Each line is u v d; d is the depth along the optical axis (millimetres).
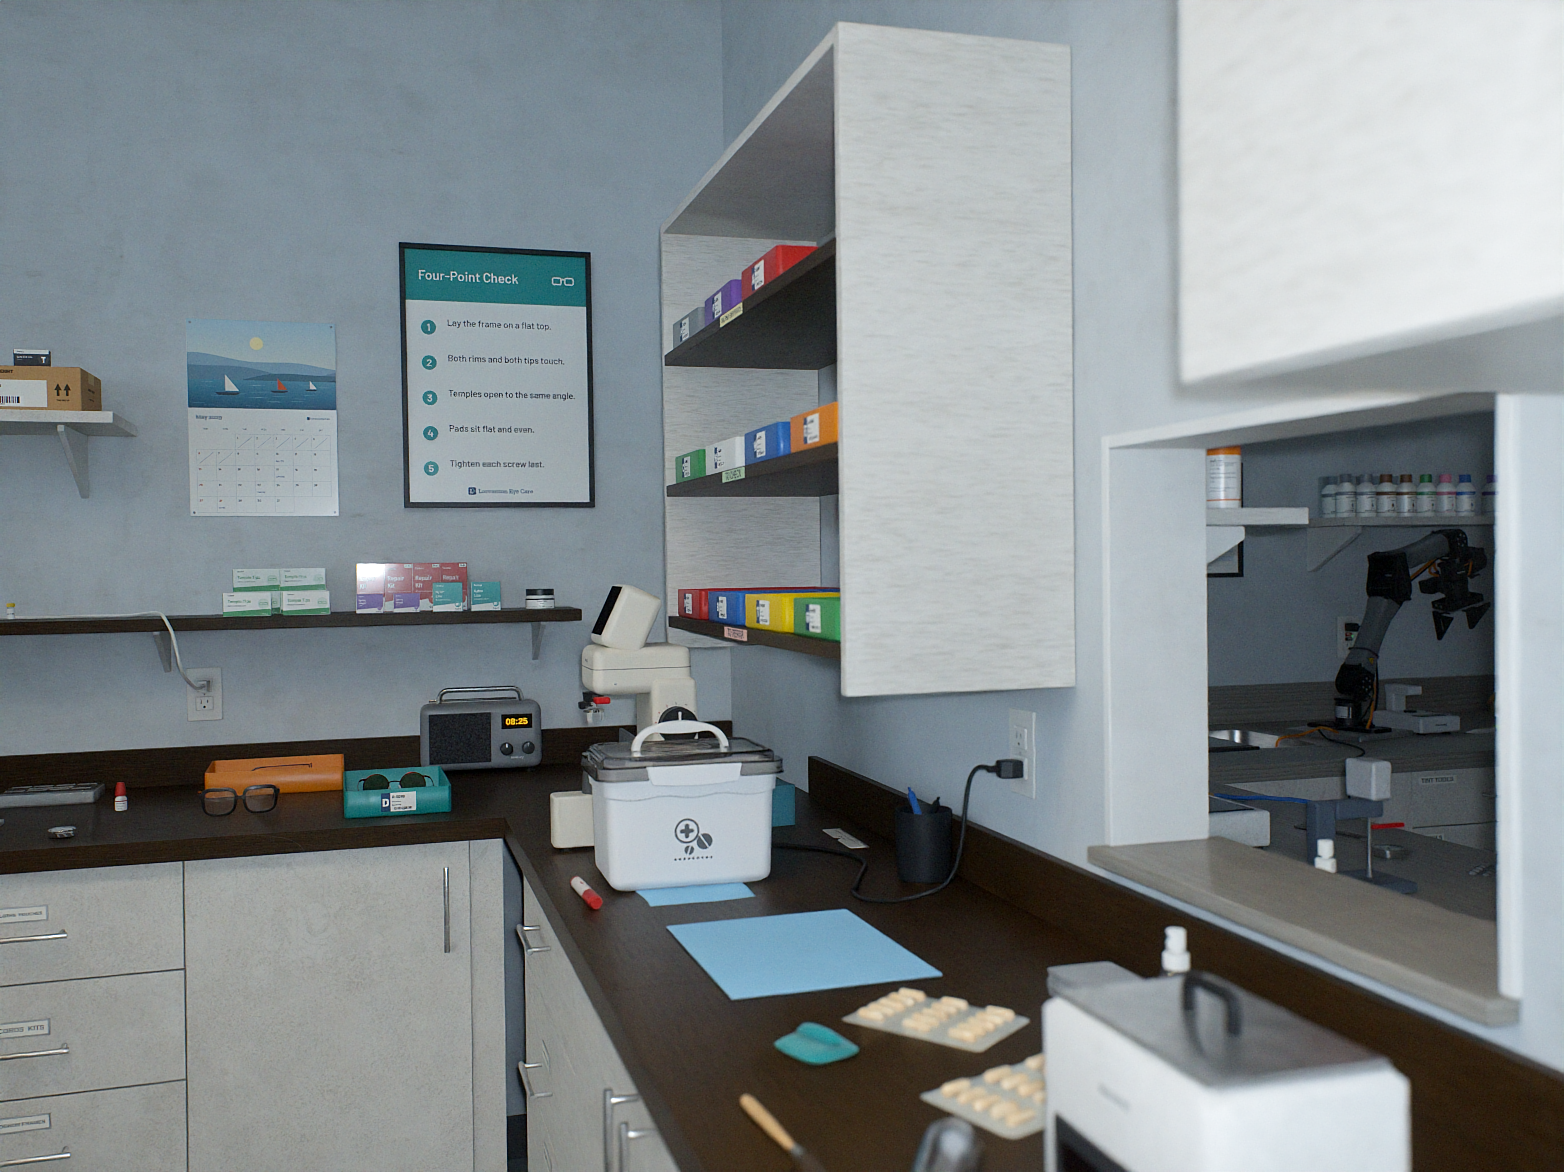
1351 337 742
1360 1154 838
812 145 2011
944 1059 1271
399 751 3065
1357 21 735
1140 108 1540
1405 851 2047
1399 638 3843
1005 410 1665
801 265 1747
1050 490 1684
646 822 1921
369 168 3048
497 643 3142
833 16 2511
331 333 3026
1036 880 1768
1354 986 1217
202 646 2966
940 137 1636
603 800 1945
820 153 2051
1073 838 1714
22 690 2870
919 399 1633
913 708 2205
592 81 3184
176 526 2947
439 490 3090
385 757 3057
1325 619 3774
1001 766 1819
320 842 2420
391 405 3068
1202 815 1651
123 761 2907
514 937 3163
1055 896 1720
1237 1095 820
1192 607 1643
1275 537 3725
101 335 2901
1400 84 706
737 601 2119
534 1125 2357
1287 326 793
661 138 3232
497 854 2551
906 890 1915
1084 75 1656
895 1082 1217
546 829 2389
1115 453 1611
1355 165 738
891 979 1500
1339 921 1280
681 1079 1230
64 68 2875
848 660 1613
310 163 3013
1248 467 3698
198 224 2951
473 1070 2544
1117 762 1618
